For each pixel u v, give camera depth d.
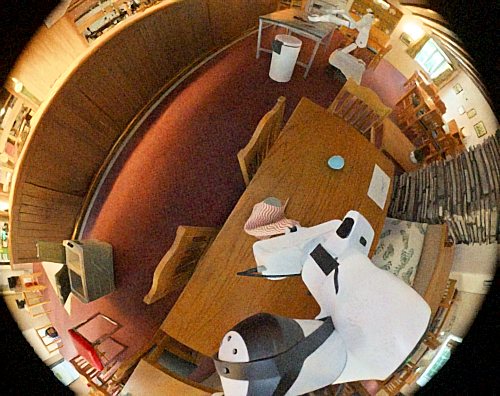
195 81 1.614
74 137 0.779
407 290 0.060
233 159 1.389
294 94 1.581
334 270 0.132
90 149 1.033
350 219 0.164
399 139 1.043
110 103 0.990
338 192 0.580
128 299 1.071
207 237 0.738
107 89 0.859
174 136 1.436
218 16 1.211
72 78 0.442
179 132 1.446
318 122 0.650
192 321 0.462
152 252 1.201
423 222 0.562
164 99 1.553
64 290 0.488
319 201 0.572
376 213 0.563
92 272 0.816
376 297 0.075
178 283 0.604
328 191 0.581
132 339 0.935
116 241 1.201
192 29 1.138
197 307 0.478
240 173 1.363
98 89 0.766
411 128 1.592
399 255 0.554
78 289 0.687
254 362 0.059
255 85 1.597
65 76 0.357
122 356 0.809
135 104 1.299
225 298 0.491
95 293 0.768
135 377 0.300
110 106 1.011
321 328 0.090
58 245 0.634
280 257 0.207
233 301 0.489
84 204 1.057
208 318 0.469
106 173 1.348
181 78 1.634
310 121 0.649
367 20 0.564
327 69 1.612
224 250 0.530
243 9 1.353
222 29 1.485
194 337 0.442
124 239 1.211
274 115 0.551
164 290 0.477
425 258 0.416
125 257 1.173
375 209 0.567
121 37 0.576
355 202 0.573
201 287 0.498
